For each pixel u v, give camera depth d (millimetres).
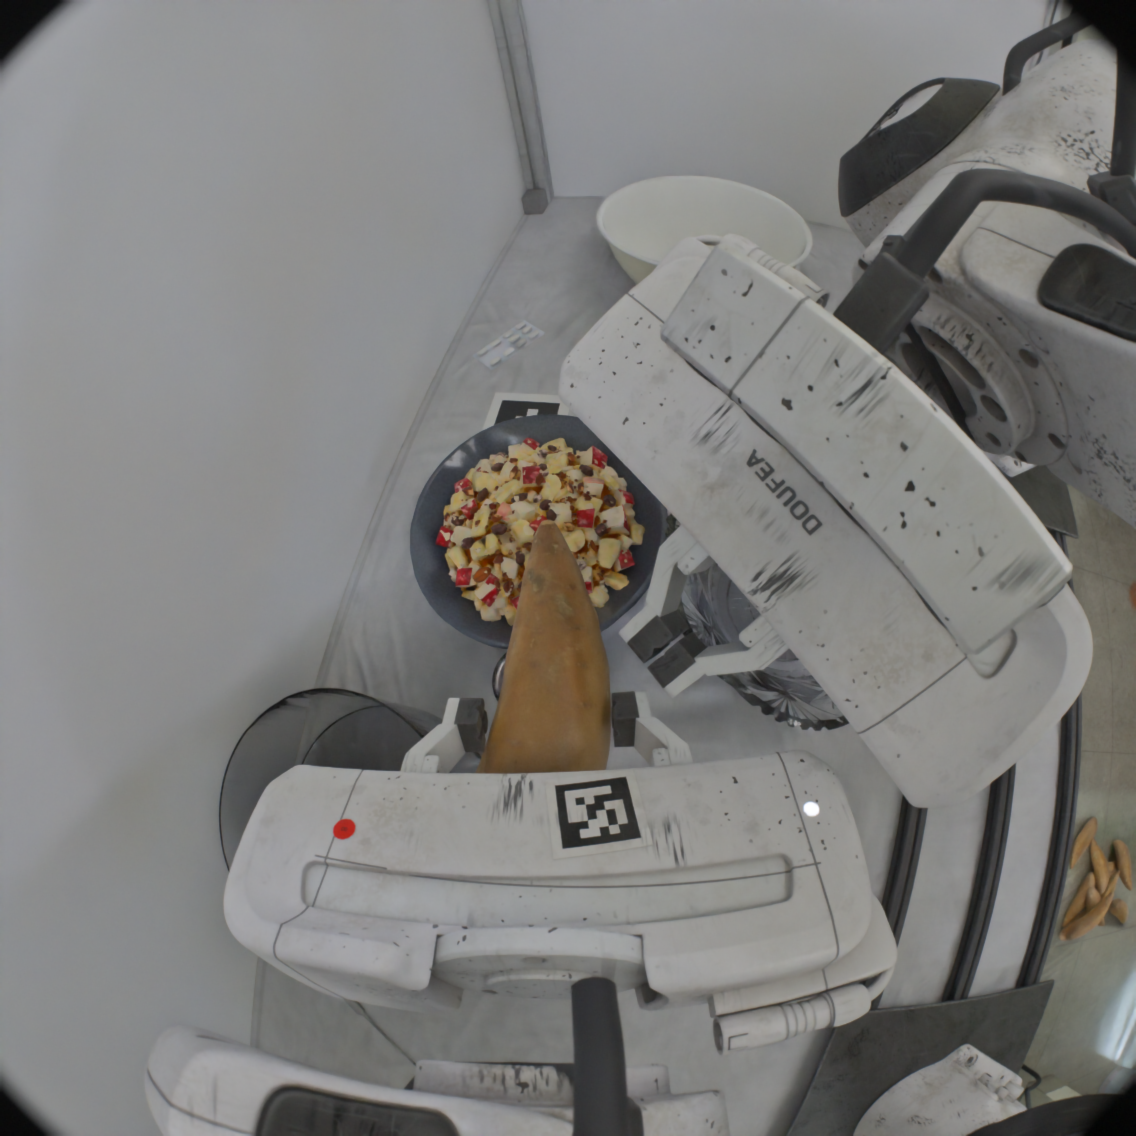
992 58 225
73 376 162
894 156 109
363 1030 315
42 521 163
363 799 137
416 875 117
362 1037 312
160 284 198
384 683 444
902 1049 228
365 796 138
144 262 180
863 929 89
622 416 151
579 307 598
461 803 137
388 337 463
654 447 146
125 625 230
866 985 272
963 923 284
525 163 644
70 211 118
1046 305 54
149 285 191
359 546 499
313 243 315
